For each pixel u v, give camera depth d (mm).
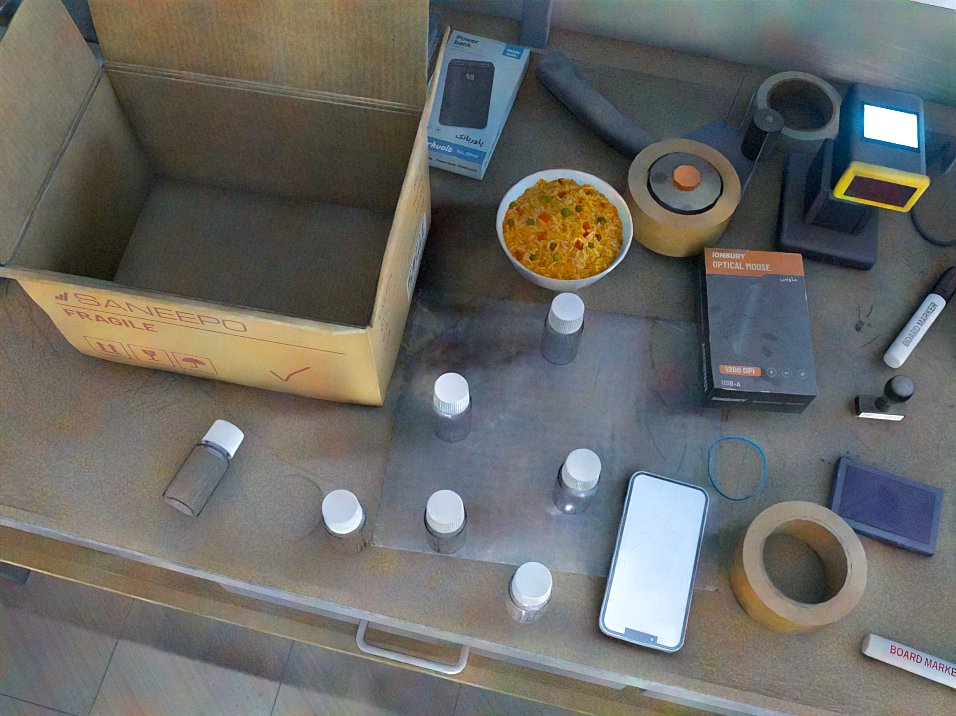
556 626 764
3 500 804
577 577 783
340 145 853
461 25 1063
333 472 821
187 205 940
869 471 817
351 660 1572
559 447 834
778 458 833
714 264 871
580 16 1048
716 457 833
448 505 722
